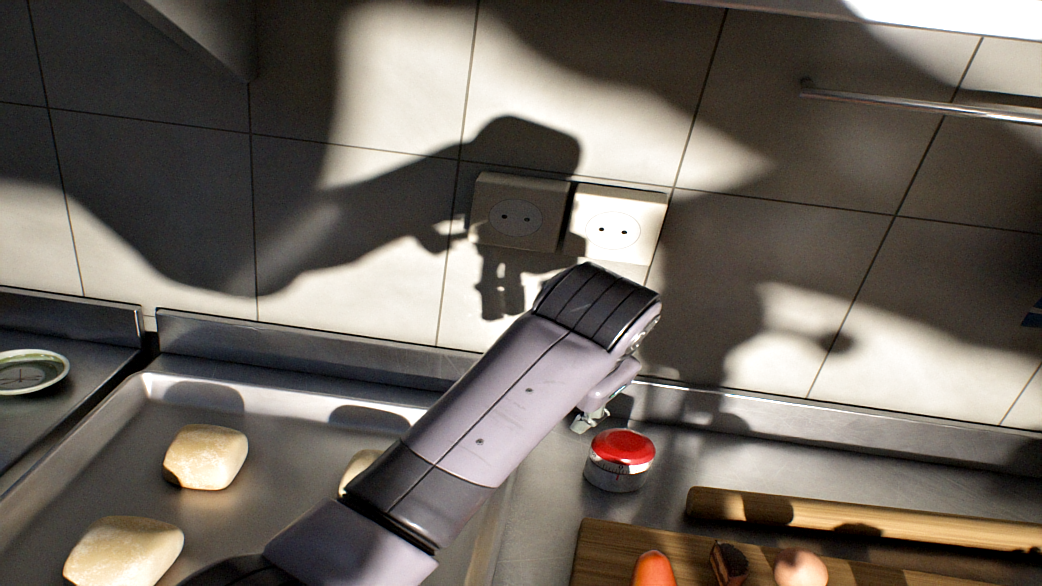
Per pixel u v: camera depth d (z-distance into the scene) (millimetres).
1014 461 980
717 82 784
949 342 917
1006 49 735
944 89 762
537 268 930
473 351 1011
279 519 812
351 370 1031
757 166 827
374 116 849
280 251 962
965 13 482
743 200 851
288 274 979
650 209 832
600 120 821
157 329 1033
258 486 850
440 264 944
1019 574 844
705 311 935
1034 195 808
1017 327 895
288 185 909
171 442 840
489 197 847
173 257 986
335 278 974
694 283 915
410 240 930
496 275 943
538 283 942
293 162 892
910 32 737
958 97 764
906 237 851
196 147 896
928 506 926
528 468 920
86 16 826
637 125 819
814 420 983
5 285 1046
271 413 955
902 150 799
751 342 951
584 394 553
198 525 795
